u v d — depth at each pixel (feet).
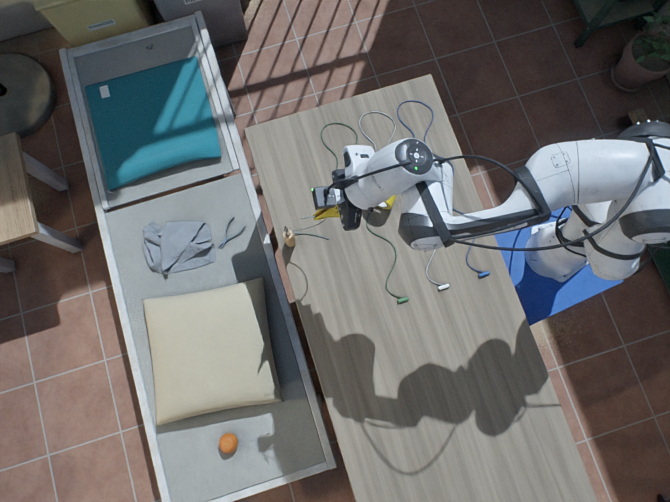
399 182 2.876
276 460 5.605
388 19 7.891
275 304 5.955
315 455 5.614
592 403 6.718
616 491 6.498
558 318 6.946
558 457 4.263
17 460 6.596
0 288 7.054
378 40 7.817
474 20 7.883
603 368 6.809
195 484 5.557
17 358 6.860
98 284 7.061
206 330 5.487
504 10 7.917
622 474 6.539
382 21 7.884
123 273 6.035
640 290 7.021
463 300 4.534
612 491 6.498
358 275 4.583
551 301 4.918
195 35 6.629
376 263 4.604
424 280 4.571
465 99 7.612
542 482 4.224
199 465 5.597
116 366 6.834
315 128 4.874
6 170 5.942
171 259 6.011
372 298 4.540
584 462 6.569
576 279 4.961
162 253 5.993
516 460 4.260
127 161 6.238
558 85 7.654
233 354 5.451
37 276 7.087
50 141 7.496
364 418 4.332
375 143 4.840
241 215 6.176
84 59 6.585
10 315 6.978
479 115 7.559
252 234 6.127
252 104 7.606
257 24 7.880
